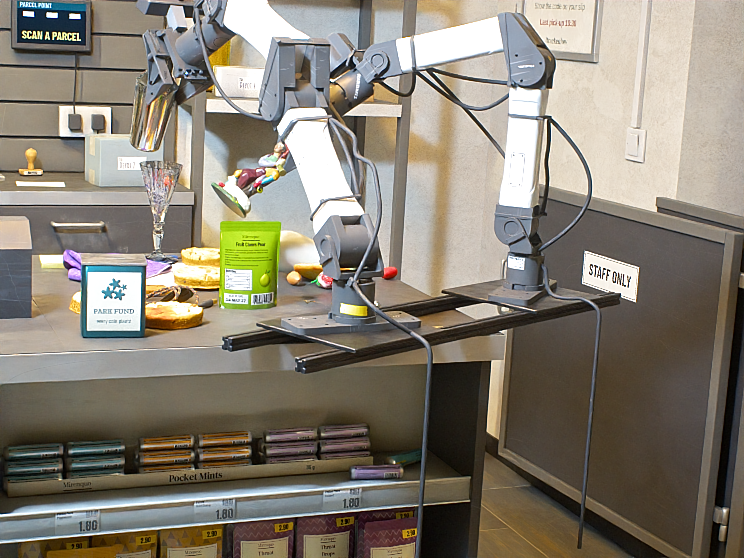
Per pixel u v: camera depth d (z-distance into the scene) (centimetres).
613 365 351.4
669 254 328.9
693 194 344.7
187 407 211.4
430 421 226.9
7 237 199.0
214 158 408.2
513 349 396.1
